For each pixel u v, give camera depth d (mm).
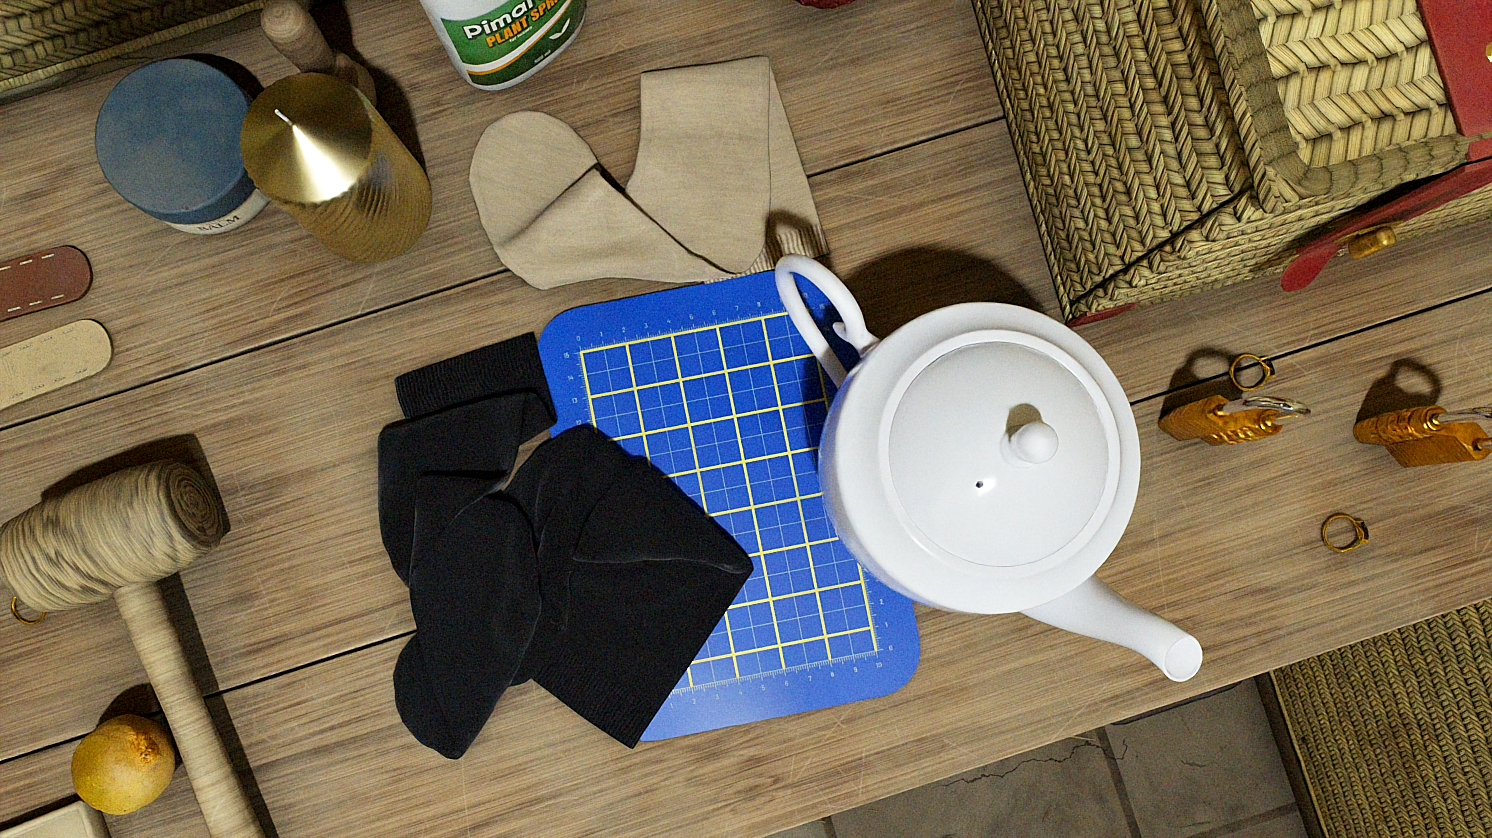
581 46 511
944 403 357
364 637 493
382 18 512
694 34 511
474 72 484
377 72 510
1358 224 360
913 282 503
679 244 495
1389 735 1031
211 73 473
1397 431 467
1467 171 308
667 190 501
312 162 415
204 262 504
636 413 496
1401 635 964
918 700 491
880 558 373
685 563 489
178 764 489
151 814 488
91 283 503
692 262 492
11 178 507
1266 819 1273
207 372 501
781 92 509
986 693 491
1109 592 406
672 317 499
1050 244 494
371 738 490
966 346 370
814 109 509
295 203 422
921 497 359
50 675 492
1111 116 401
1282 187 308
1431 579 494
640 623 486
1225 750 1278
